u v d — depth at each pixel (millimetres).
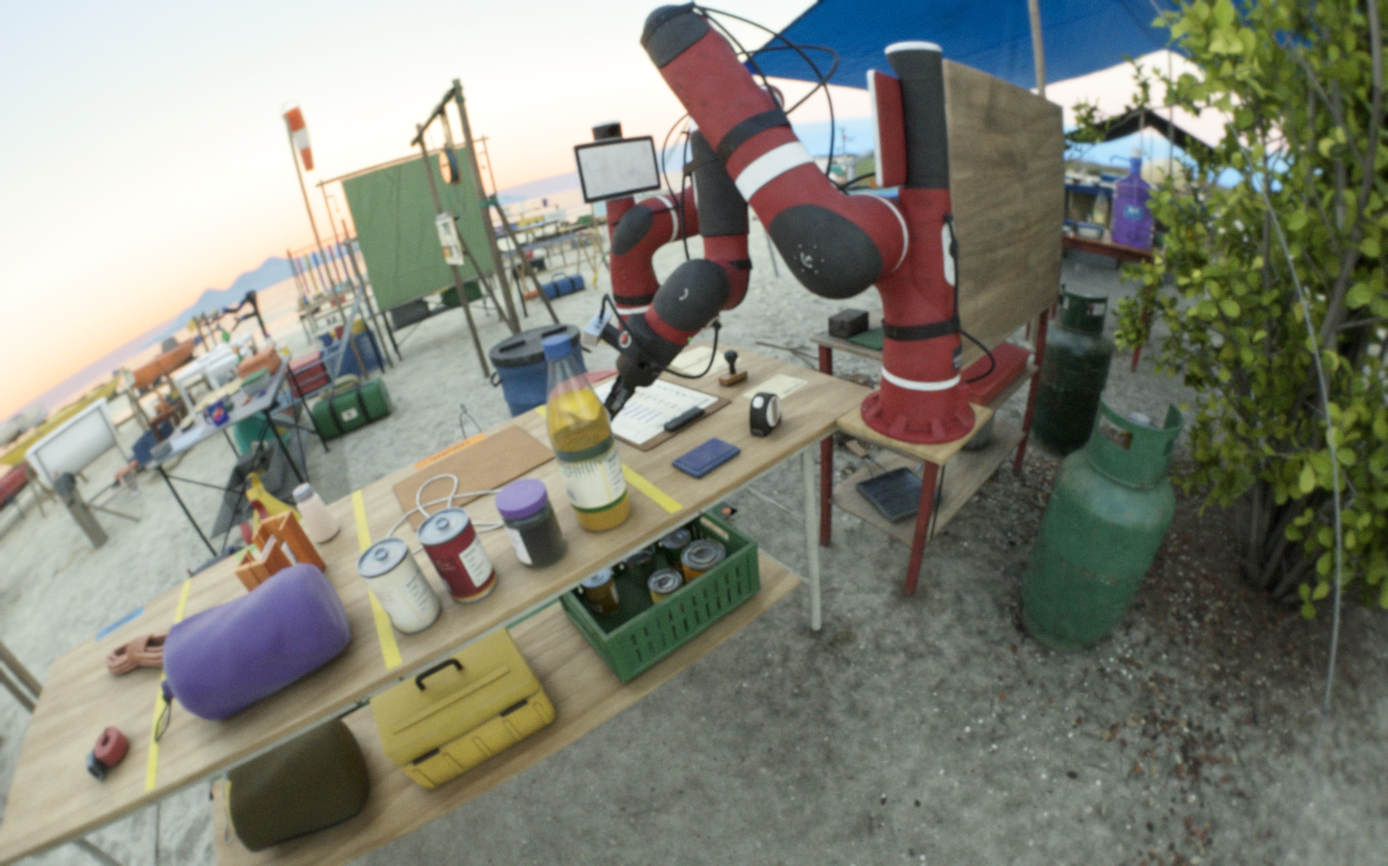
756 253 6119
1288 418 732
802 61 3855
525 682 886
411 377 4029
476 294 4943
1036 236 1107
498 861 888
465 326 5271
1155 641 1000
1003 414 2130
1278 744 585
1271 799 496
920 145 582
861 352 1159
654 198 1211
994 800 829
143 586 1929
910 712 1077
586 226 13400
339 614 576
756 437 890
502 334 4618
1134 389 2122
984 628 1227
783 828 901
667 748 1118
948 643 1218
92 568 2175
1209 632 942
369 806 794
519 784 1063
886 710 1098
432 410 3253
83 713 438
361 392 3158
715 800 985
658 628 1136
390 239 3926
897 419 798
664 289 726
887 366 793
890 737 1034
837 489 1560
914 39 3266
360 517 863
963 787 879
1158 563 1207
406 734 792
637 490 808
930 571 1450
